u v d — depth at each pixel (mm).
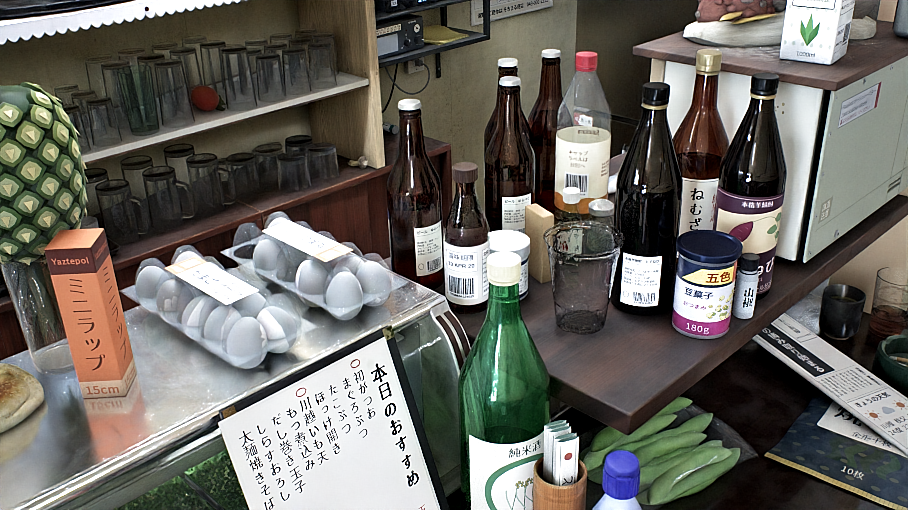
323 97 2214
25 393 877
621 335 1084
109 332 875
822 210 1191
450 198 2650
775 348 1392
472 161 3128
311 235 1093
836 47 1142
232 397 904
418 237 1154
